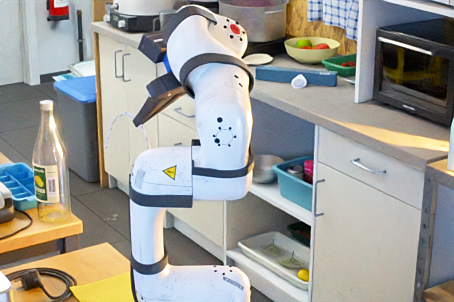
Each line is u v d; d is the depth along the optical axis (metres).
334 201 3.077
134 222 1.288
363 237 2.979
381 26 3.078
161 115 4.034
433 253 2.742
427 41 2.843
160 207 1.277
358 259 3.024
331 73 3.318
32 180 2.394
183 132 3.891
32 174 2.407
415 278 2.689
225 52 1.316
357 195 2.964
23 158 5.151
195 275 1.342
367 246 2.969
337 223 3.086
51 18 6.413
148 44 1.478
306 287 3.433
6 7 6.427
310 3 3.783
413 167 2.708
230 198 1.278
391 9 3.082
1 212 2.150
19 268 1.954
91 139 4.697
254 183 3.585
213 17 1.386
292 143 3.809
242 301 1.345
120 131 4.437
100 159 4.670
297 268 3.619
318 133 3.084
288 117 3.753
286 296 3.521
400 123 2.912
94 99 4.609
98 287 1.863
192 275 1.342
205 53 1.291
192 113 3.793
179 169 1.252
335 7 3.662
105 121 4.568
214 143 1.221
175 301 1.330
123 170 4.495
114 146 4.532
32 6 6.417
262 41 3.705
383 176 2.835
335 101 3.141
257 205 3.801
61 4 6.369
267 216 3.851
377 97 3.081
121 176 4.530
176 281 1.335
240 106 1.220
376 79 3.067
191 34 1.312
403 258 2.825
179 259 3.958
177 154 1.263
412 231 2.766
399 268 2.851
